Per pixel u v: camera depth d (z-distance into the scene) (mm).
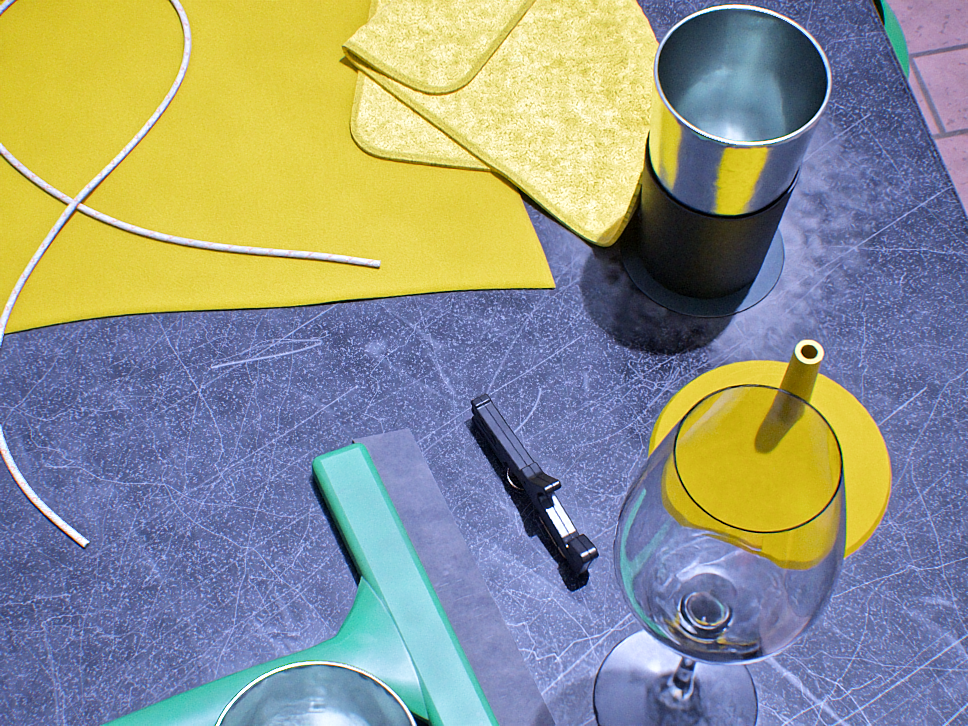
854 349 1010
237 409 980
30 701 906
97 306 1003
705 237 968
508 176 1043
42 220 1027
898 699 922
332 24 1094
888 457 978
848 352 1009
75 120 1057
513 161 1049
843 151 1068
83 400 980
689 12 1109
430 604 920
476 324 1008
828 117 1078
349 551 939
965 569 955
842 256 1036
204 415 978
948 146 2093
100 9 1093
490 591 940
